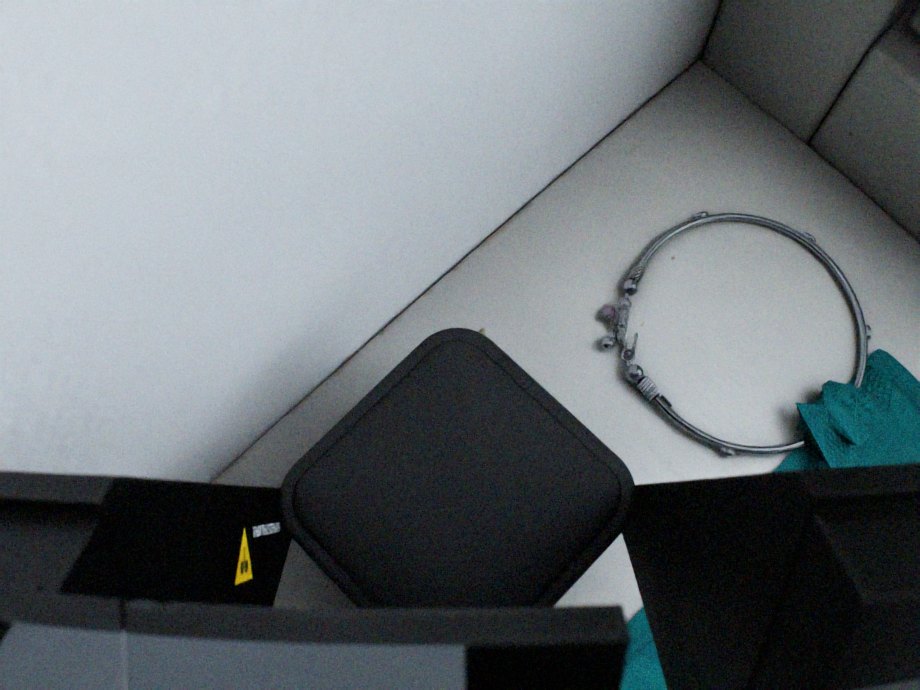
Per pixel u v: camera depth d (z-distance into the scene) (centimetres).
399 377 16.0
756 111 23.5
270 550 14.5
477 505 14.7
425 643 5.6
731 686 9.5
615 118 23.0
